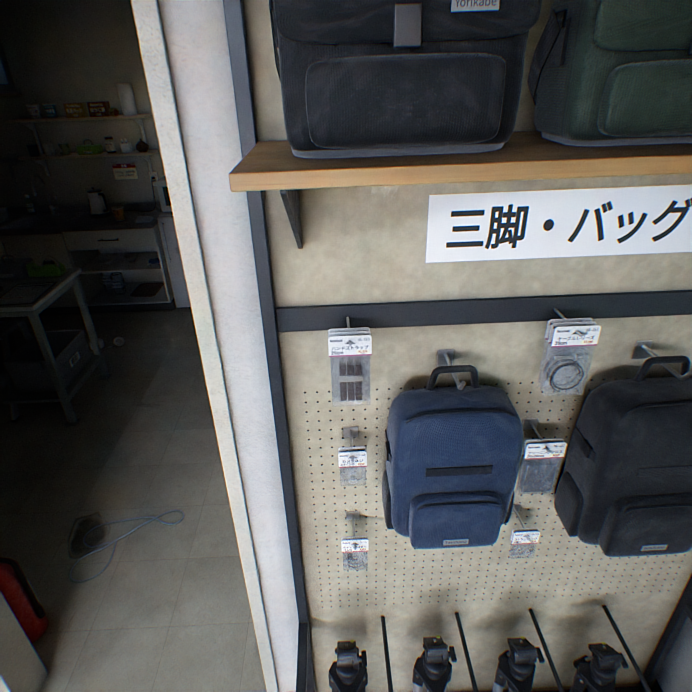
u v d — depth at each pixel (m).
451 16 0.518
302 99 0.565
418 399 0.918
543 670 1.573
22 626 1.794
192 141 0.800
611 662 1.199
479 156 0.581
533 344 0.986
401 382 1.021
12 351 3.751
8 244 4.073
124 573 2.099
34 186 4.371
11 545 2.246
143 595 2.006
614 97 0.562
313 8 0.512
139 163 4.303
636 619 1.452
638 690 1.605
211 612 1.933
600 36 0.540
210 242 0.882
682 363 0.927
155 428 2.962
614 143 0.614
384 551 1.275
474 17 0.519
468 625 1.443
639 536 0.971
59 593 2.027
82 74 3.964
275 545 1.275
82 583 2.064
